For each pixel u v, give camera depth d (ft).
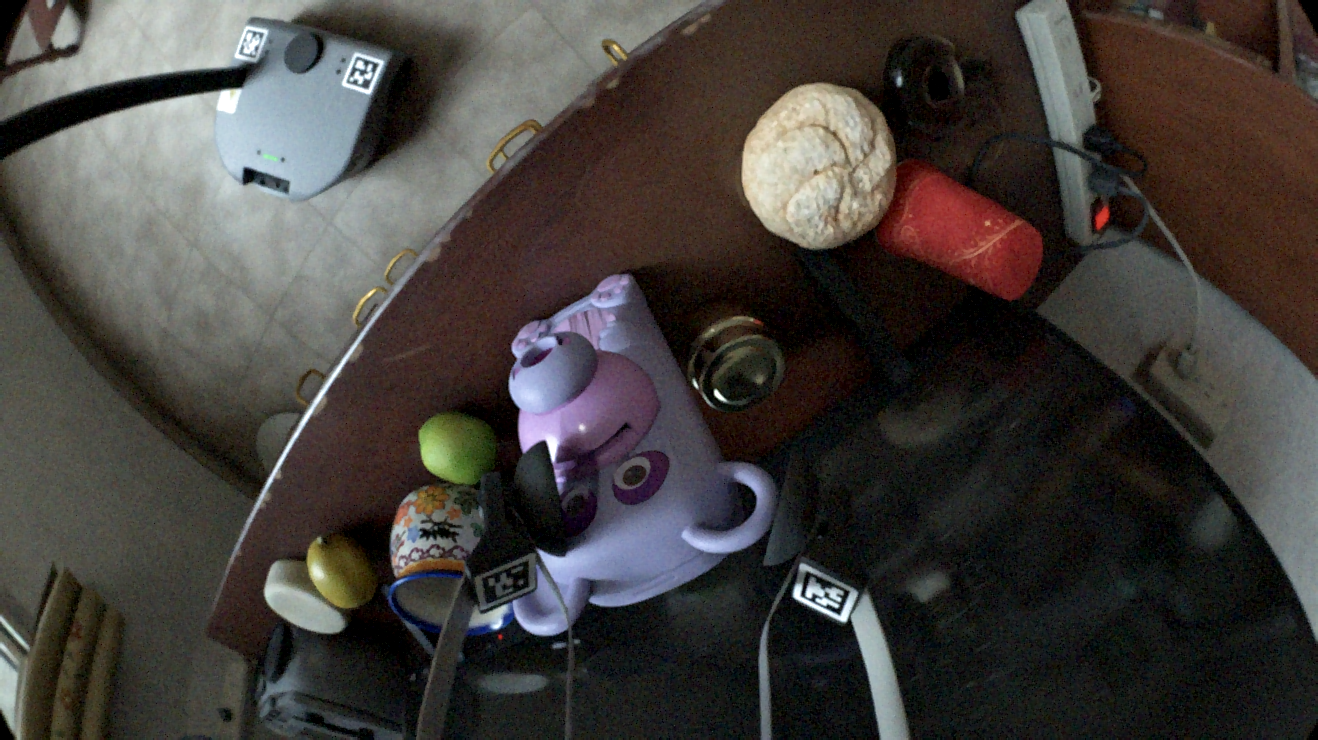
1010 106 0.851
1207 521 0.324
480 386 0.981
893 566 0.717
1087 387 0.619
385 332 0.848
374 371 0.889
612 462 0.547
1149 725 0.231
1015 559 0.573
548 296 0.905
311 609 1.115
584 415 0.538
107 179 1.401
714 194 0.864
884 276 1.077
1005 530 0.613
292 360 2.957
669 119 0.759
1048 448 0.628
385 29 1.921
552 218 0.817
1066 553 0.512
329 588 0.970
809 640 0.729
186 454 2.778
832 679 0.655
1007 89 0.820
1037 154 0.953
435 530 0.904
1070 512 0.542
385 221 2.649
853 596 0.348
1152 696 0.259
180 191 1.874
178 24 1.116
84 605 0.810
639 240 0.885
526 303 0.901
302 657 1.153
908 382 0.919
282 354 2.900
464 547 0.909
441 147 2.495
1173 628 0.293
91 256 1.604
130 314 2.094
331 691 1.131
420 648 1.615
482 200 0.761
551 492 0.423
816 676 0.676
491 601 0.366
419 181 2.576
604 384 0.557
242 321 2.628
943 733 0.476
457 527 0.927
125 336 2.151
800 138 0.699
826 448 0.964
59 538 0.971
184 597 2.026
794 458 0.463
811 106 0.686
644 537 0.470
